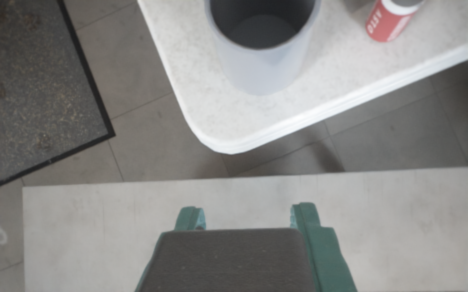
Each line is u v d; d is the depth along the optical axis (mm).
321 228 146
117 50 1148
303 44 274
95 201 457
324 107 349
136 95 1139
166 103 1127
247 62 277
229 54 277
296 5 312
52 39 1168
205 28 362
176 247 77
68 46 1161
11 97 1183
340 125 1062
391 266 413
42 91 1170
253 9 340
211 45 361
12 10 1186
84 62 1157
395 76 341
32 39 1176
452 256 405
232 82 340
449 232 406
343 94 345
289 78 324
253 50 260
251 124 355
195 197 441
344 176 420
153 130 1131
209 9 265
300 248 73
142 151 1135
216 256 72
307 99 349
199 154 1112
